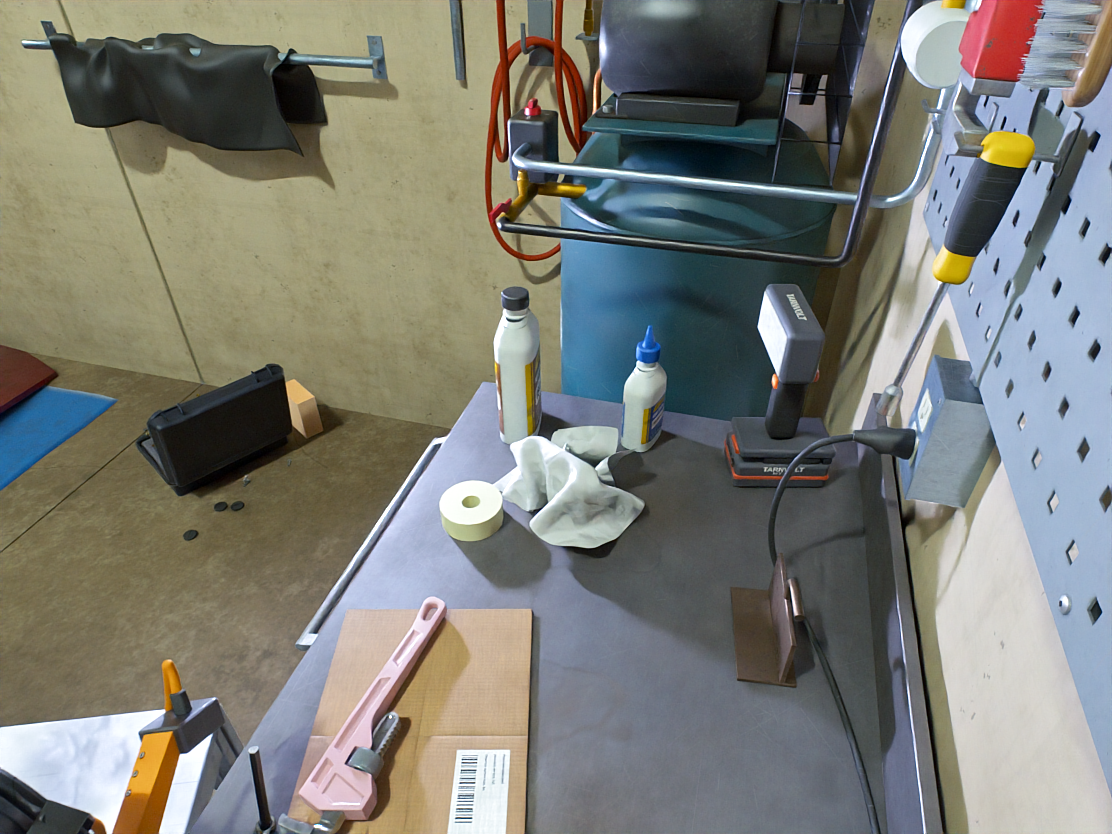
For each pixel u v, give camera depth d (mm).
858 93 1556
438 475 983
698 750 670
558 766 659
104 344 2785
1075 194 428
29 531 2136
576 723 693
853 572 840
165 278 2492
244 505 2217
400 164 1968
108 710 1671
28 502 2236
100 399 2676
